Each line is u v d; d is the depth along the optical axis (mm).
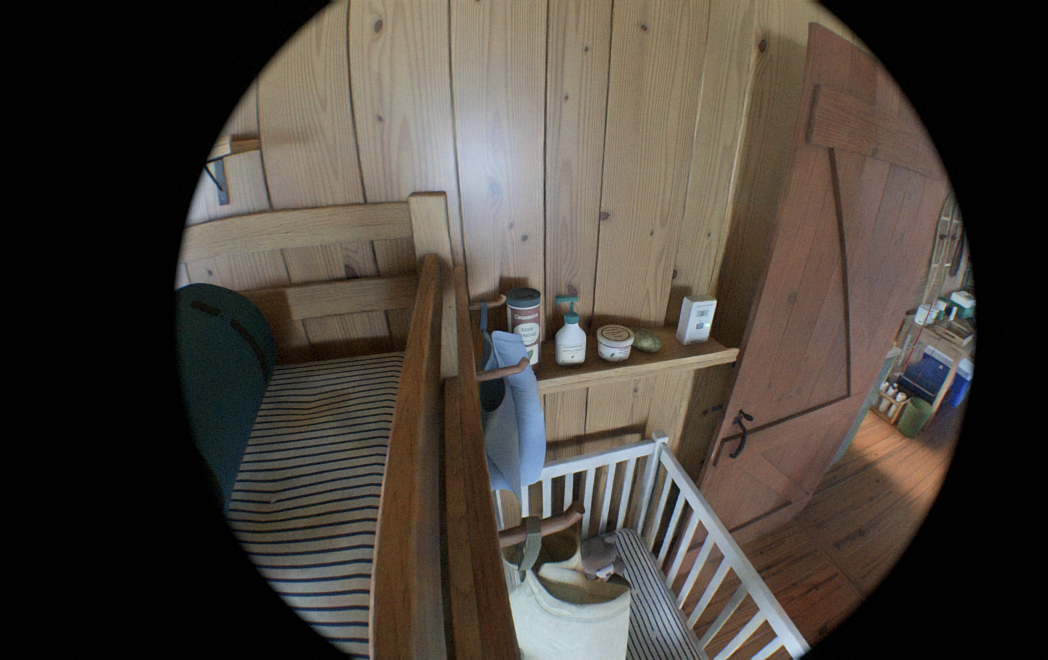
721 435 1057
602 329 870
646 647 887
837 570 1465
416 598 160
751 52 752
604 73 686
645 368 816
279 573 307
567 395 1043
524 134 696
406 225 661
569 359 812
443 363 789
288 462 450
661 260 933
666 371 842
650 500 1211
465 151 676
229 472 323
